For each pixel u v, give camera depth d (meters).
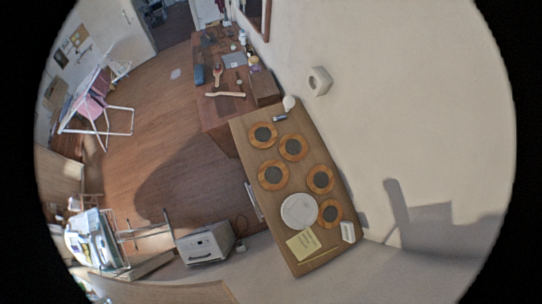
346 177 0.447
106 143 1.198
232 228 1.124
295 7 0.330
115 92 1.531
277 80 0.729
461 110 0.081
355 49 0.238
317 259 0.372
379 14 0.144
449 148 0.114
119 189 1.063
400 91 0.184
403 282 0.124
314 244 0.391
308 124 0.537
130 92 1.545
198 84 0.727
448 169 0.118
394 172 0.249
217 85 0.735
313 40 0.346
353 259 0.325
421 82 0.138
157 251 0.920
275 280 0.380
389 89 0.206
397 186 0.245
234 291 0.348
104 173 1.071
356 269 0.271
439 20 0.056
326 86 0.358
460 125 0.088
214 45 0.857
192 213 1.143
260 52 0.802
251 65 0.802
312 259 0.366
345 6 0.194
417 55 0.124
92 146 1.141
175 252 0.964
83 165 0.950
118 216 0.938
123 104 1.461
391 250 0.253
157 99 1.529
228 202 1.223
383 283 0.162
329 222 0.413
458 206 0.090
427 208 0.163
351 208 0.440
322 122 0.484
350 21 0.208
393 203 0.262
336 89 0.354
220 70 0.774
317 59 0.372
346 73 0.296
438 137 0.133
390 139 0.242
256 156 0.479
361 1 0.156
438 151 0.137
